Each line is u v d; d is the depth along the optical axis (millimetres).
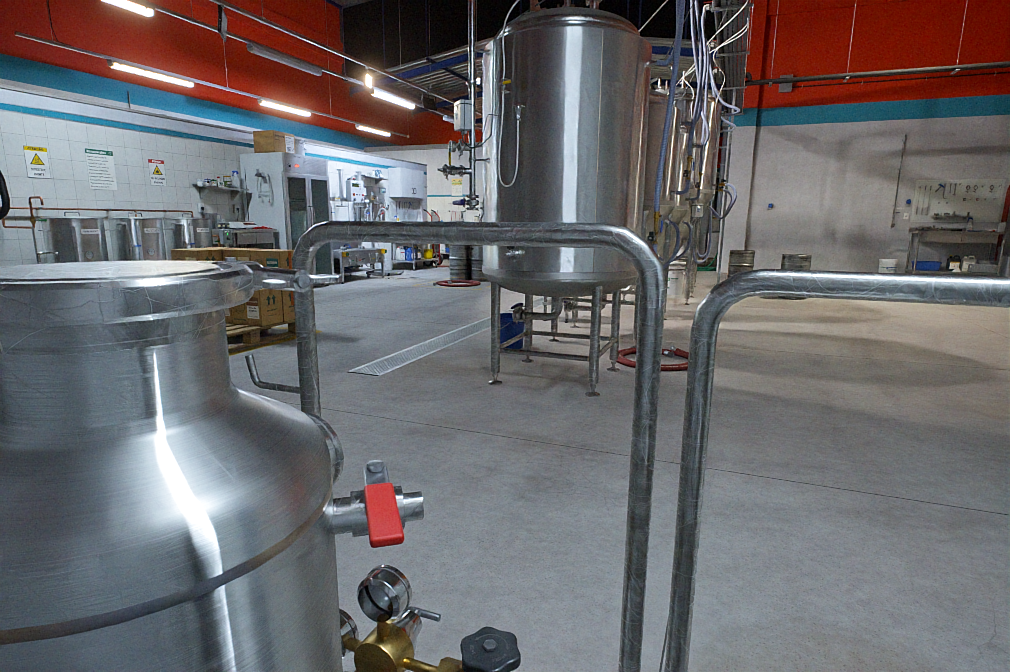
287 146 8042
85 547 214
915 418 3057
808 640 1425
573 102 3001
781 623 1485
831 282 500
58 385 239
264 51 6910
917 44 10008
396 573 585
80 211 6103
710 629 1460
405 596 580
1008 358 4446
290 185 8828
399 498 338
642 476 588
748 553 1797
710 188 6975
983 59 9719
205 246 6807
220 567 240
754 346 4799
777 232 11369
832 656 1373
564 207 3113
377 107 15795
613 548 1818
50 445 240
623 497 2155
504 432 2805
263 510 257
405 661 587
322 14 13474
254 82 11782
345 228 665
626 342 4914
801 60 10682
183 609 232
